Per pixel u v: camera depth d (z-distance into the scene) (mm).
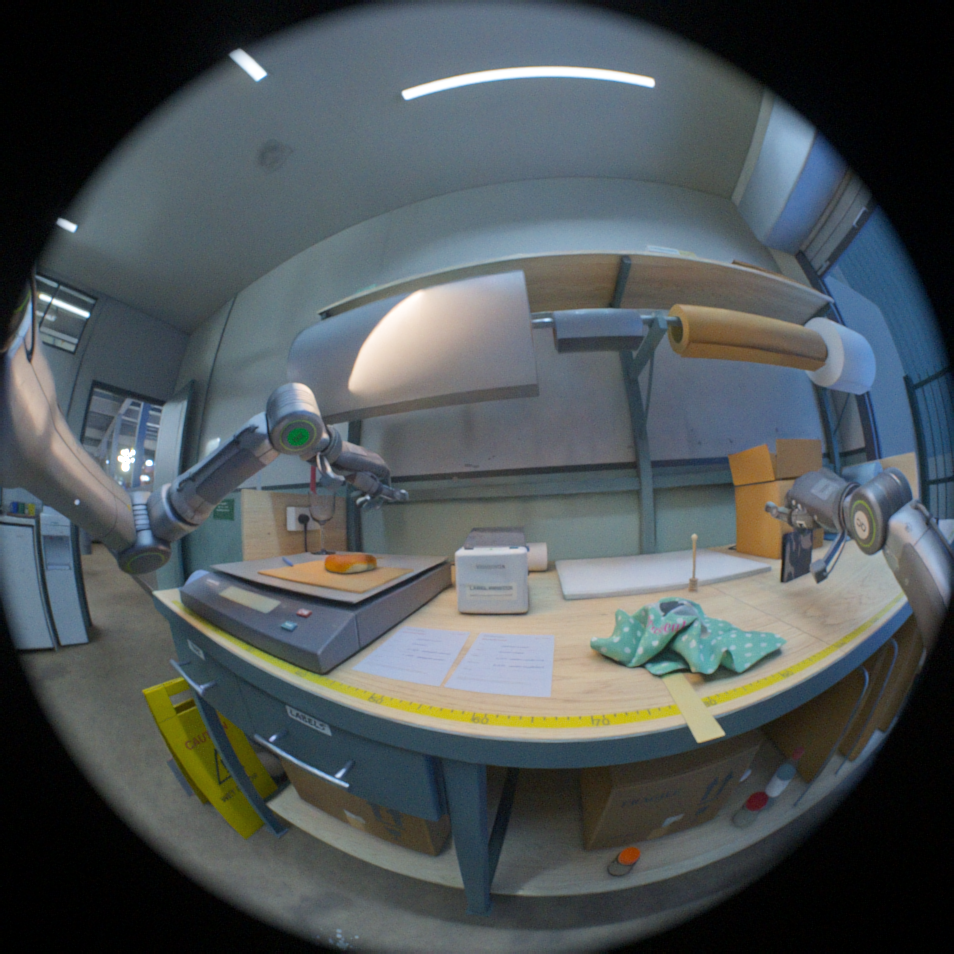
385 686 243
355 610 327
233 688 266
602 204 998
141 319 1264
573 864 230
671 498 856
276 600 339
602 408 941
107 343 947
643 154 751
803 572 315
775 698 111
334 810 371
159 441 1661
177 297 1368
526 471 985
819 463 436
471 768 200
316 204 1124
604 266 728
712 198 828
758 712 114
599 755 148
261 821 292
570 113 603
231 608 306
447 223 1191
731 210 794
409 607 458
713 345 523
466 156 957
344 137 698
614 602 463
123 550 189
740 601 326
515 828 391
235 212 918
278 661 255
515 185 1128
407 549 1061
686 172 756
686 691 175
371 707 204
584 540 918
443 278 821
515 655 313
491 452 1021
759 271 524
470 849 180
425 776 192
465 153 935
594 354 962
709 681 176
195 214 744
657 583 493
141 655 848
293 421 304
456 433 1058
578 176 1041
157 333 1507
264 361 1404
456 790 199
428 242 1200
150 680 695
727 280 627
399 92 466
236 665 243
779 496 474
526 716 194
